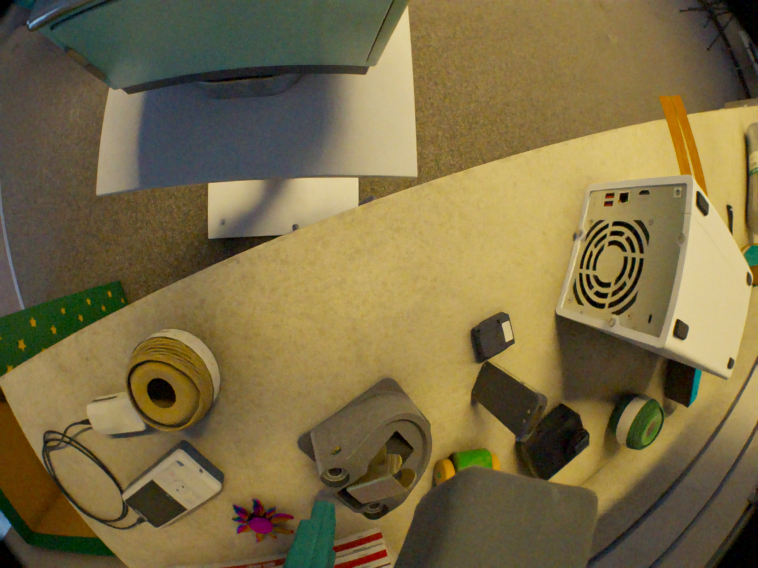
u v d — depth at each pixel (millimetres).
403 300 298
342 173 360
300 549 119
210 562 295
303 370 290
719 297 205
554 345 335
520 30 1169
